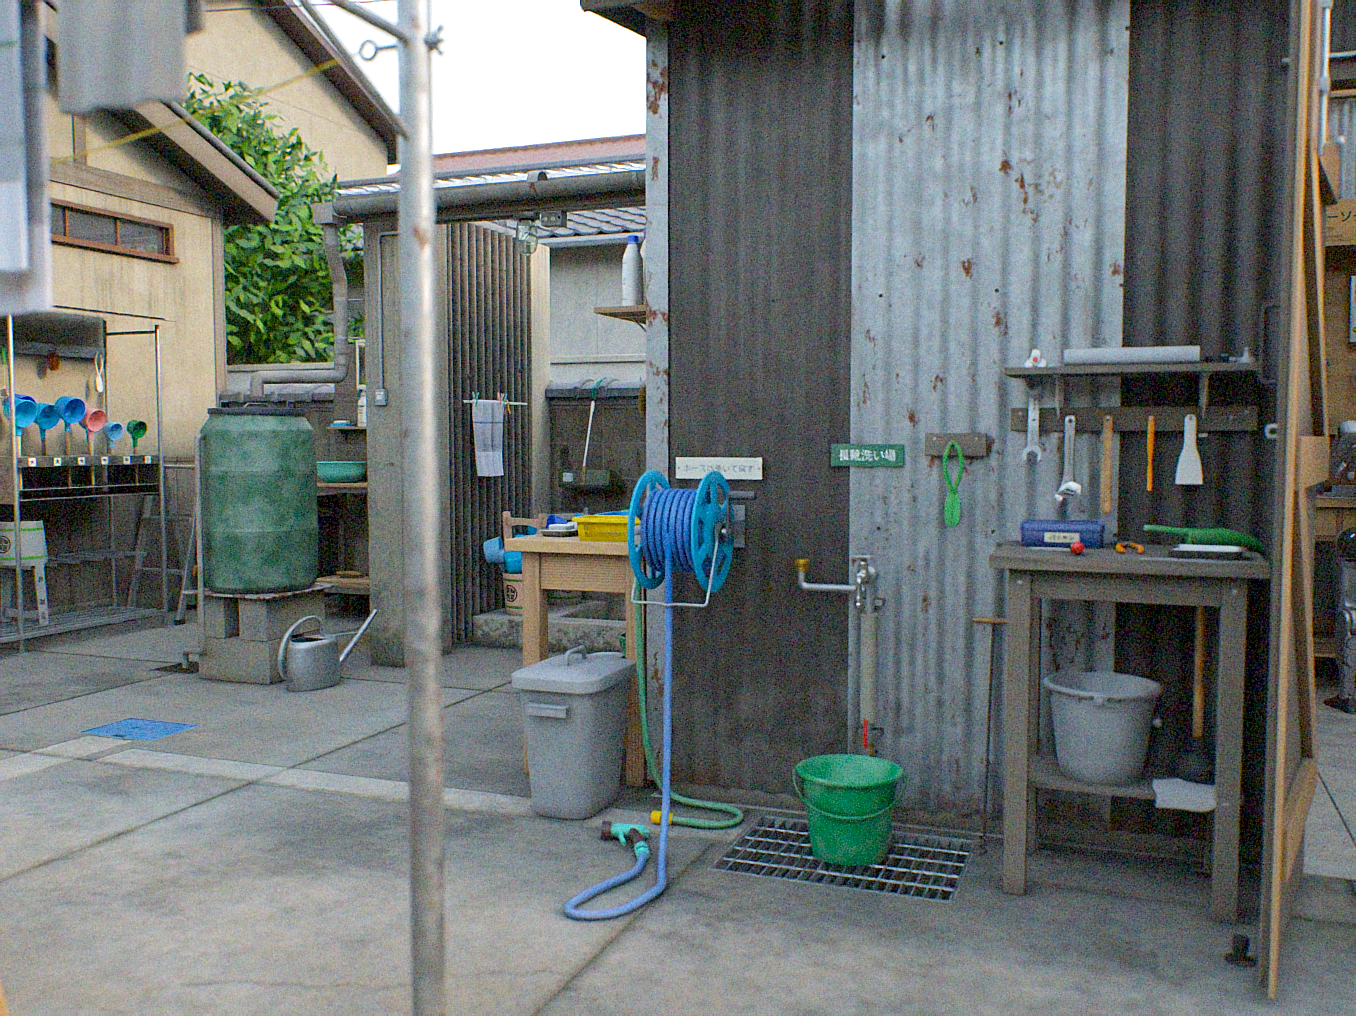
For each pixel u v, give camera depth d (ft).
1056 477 10.022
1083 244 9.844
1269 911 7.353
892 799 9.765
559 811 10.849
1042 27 9.872
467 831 10.524
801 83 10.604
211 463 16.634
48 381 20.994
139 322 22.865
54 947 8.136
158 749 13.283
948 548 10.429
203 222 24.355
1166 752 9.863
